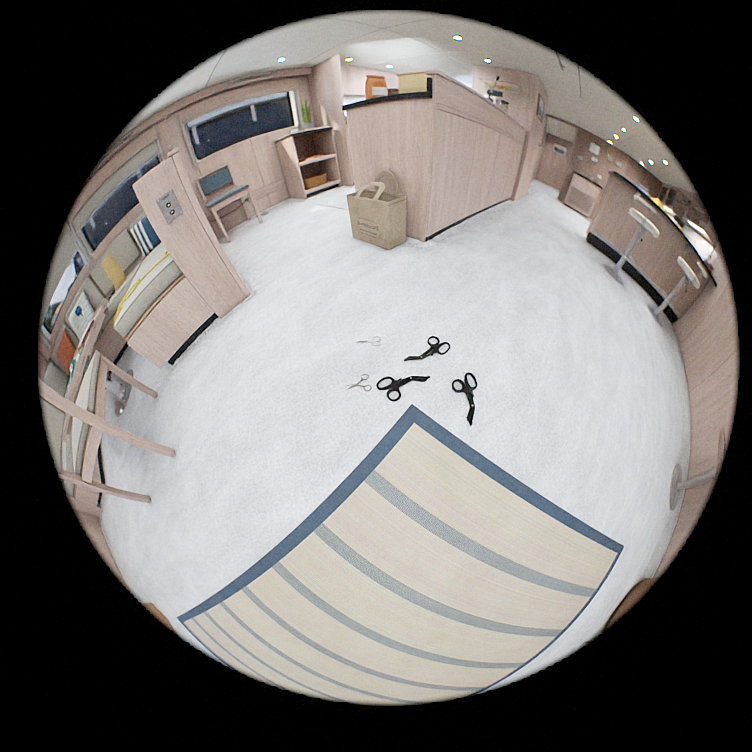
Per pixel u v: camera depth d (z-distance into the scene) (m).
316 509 0.474
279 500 0.485
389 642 0.200
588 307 0.864
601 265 1.180
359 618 0.268
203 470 0.505
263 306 0.906
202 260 0.629
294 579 0.339
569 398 0.608
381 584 0.348
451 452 0.554
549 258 1.112
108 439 0.445
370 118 0.602
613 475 0.411
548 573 0.280
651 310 0.899
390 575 0.366
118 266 0.586
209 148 1.364
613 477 0.406
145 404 0.624
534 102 0.560
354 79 0.878
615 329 0.780
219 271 0.735
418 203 0.933
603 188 1.513
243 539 0.395
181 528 0.349
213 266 0.694
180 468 0.491
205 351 0.784
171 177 0.266
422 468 0.535
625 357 0.678
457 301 0.865
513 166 1.310
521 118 0.855
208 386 0.687
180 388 0.681
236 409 0.637
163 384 0.691
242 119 1.335
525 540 0.377
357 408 0.640
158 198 0.279
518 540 0.383
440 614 0.269
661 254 0.622
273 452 0.564
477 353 0.727
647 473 0.339
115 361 0.764
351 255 1.081
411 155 0.710
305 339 0.786
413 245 1.118
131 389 0.669
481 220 1.369
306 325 0.824
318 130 1.235
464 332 0.778
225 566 0.314
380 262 1.030
